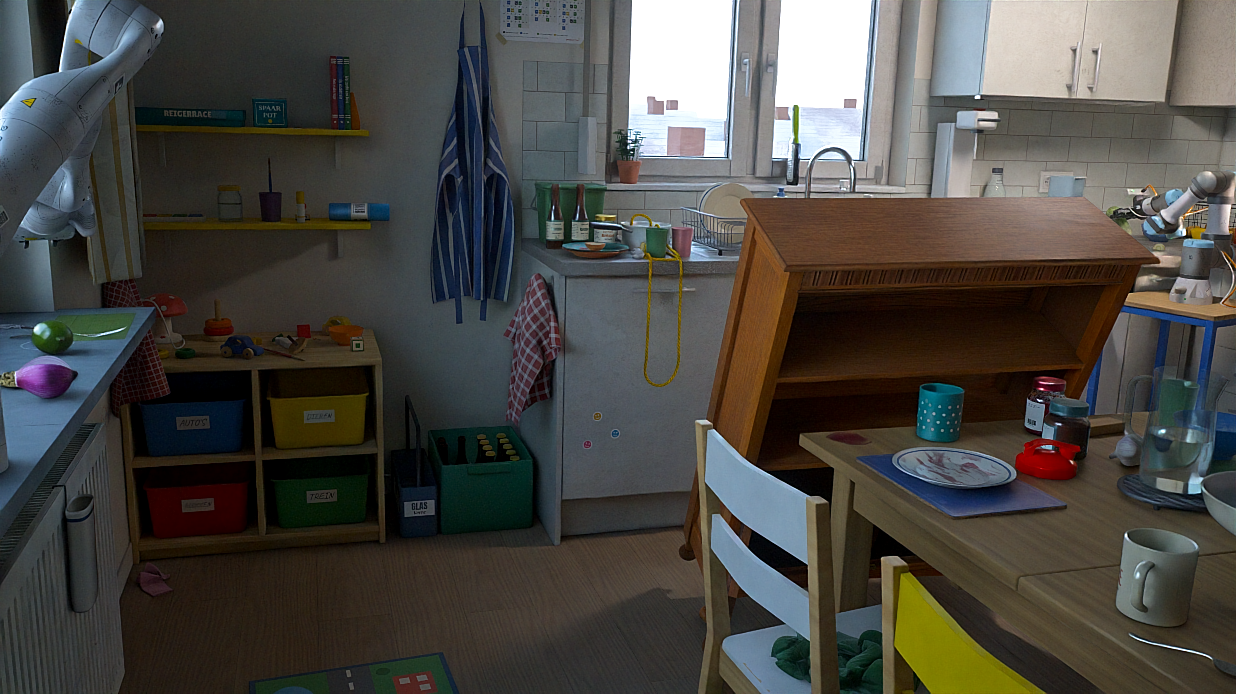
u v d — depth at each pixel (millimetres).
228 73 3251
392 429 3642
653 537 3367
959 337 2550
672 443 3319
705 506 1742
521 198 3599
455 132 3420
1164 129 4304
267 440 3229
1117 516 1600
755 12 3822
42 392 1561
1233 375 3658
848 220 2319
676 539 3357
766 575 1537
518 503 3380
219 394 3379
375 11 3336
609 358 3196
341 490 3213
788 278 2164
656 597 2945
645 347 3222
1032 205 2492
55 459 1401
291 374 3435
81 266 2533
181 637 2644
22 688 1467
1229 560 1446
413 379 3626
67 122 1314
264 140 3323
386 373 3594
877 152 4063
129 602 2821
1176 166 4361
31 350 1890
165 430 3028
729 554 1662
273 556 3138
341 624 2735
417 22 3379
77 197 1616
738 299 2456
